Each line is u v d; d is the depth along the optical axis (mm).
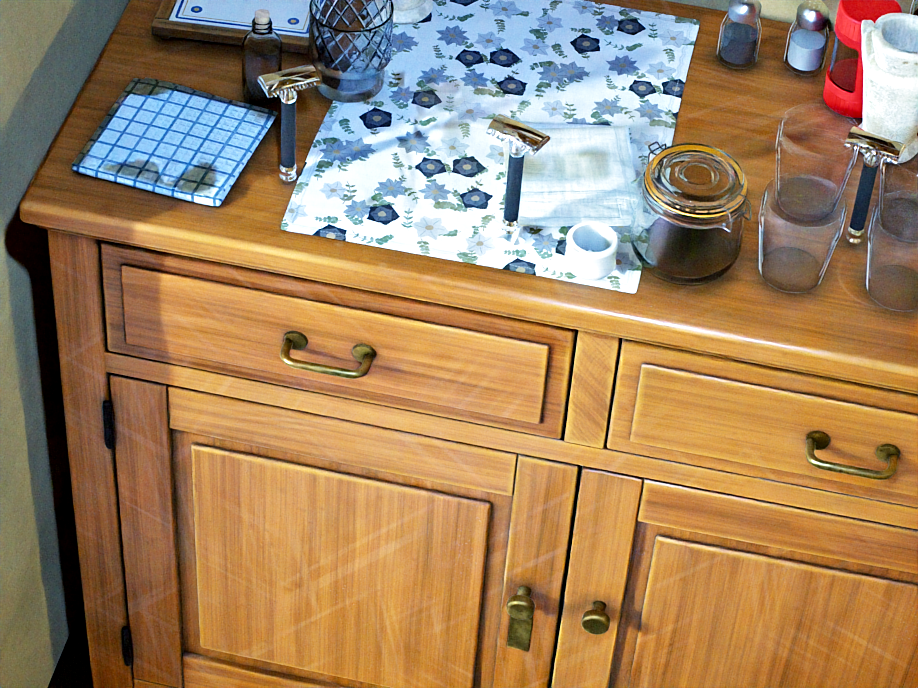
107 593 2585
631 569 2381
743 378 2148
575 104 2311
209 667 2641
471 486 2331
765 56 2389
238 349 2258
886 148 2089
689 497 2275
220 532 2471
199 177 2185
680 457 2238
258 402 2319
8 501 2518
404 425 2292
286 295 2198
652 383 2171
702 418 2188
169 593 2560
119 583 2568
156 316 2251
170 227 2147
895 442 2156
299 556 2470
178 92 2275
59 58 2401
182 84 2300
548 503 2324
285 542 2459
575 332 2159
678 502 2283
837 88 2307
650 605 2404
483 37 2382
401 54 2353
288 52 2347
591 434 2244
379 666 2574
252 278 2195
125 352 2303
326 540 2442
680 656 2451
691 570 2353
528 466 2292
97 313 2274
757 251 2169
